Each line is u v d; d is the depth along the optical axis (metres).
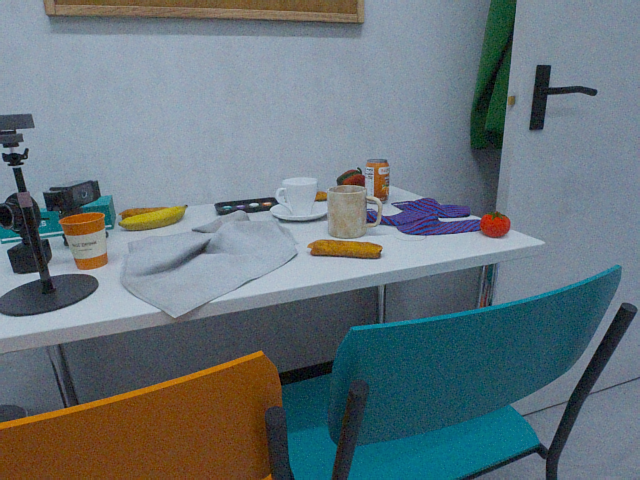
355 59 1.177
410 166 1.345
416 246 0.761
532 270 1.121
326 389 0.834
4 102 0.926
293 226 0.906
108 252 0.776
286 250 0.725
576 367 1.319
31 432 0.276
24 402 1.145
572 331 0.507
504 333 0.434
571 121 1.008
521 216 1.050
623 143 1.085
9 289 0.623
